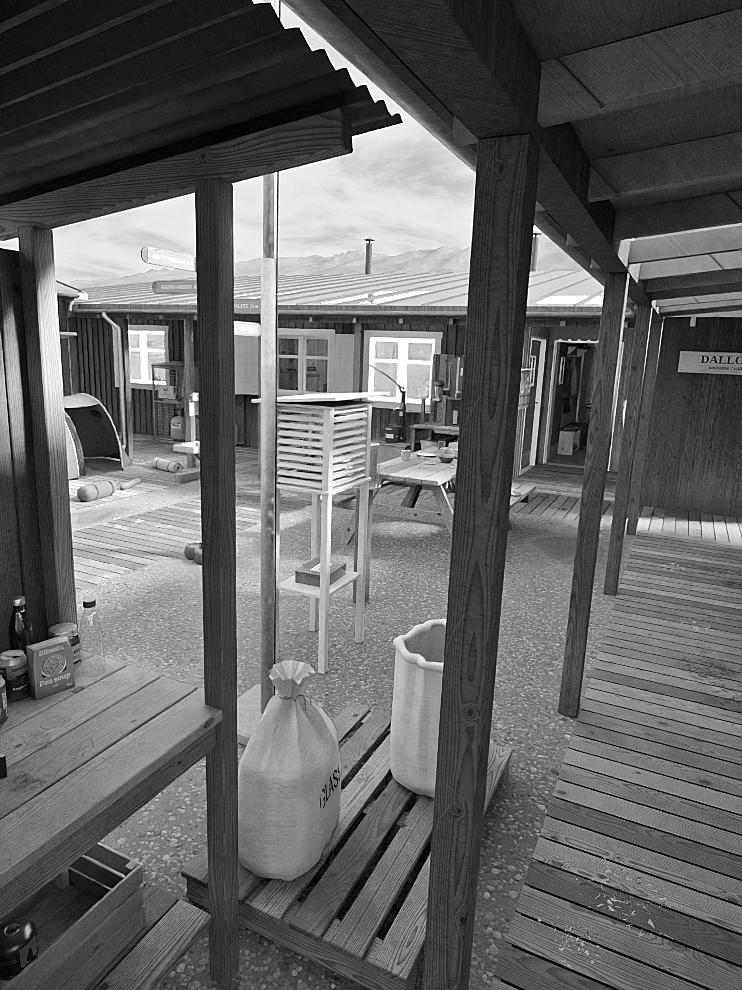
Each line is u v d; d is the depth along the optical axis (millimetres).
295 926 1860
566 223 1806
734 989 1843
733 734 3111
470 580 1274
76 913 1733
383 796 2412
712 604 4779
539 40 1012
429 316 7196
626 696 3427
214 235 1375
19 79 1061
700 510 7660
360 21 873
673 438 7646
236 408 11336
